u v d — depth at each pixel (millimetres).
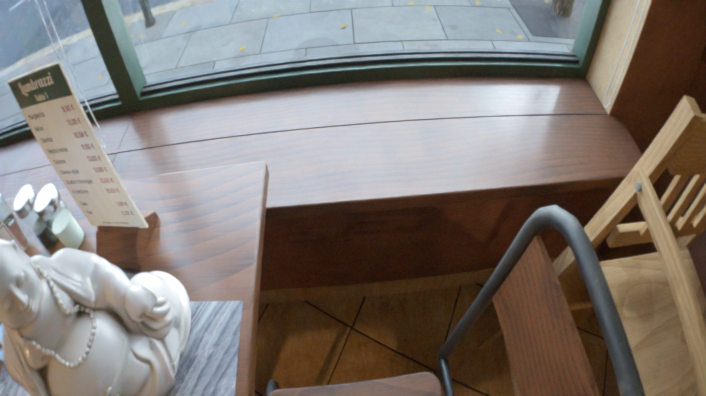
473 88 766
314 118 721
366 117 718
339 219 903
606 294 264
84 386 232
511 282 422
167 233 431
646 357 474
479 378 1012
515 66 778
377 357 1068
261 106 751
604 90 728
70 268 256
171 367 316
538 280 369
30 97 259
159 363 300
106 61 672
